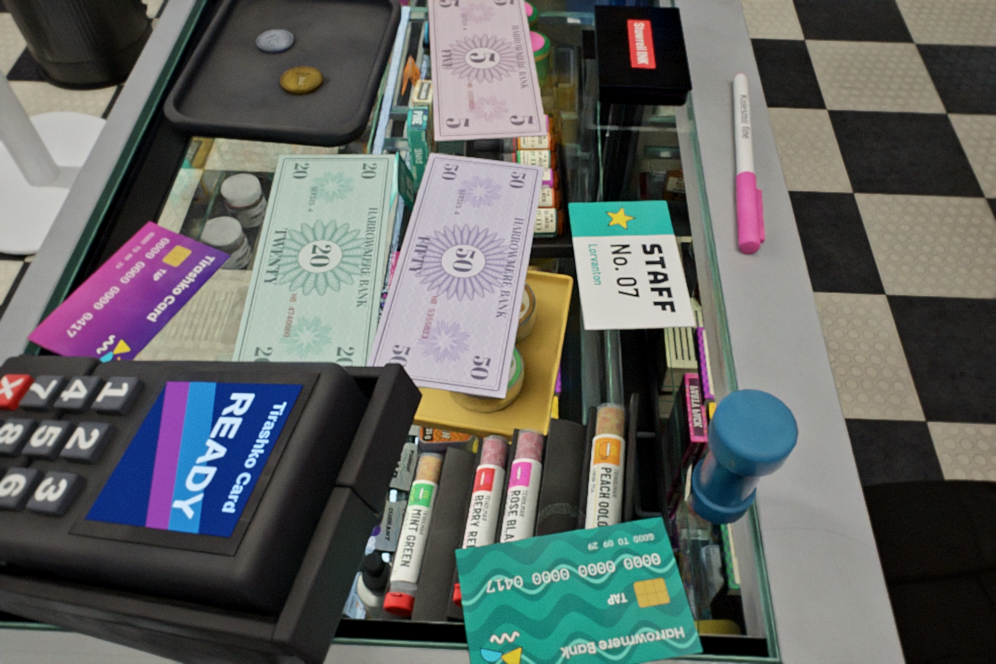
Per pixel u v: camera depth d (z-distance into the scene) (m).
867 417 1.451
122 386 0.274
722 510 0.311
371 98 0.468
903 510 1.332
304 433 0.239
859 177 1.834
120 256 0.405
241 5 0.536
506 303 0.389
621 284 0.397
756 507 0.330
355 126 0.452
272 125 0.450
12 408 0.293
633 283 0.397
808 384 0.365
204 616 0.226
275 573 0.223
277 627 0.213
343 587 0.232
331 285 0.395
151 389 0.274
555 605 0.302
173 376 0.274
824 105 1.991
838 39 2.161
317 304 0.387
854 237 1.721
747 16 2.223
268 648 0.221
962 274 1.660
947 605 1.234
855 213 1.764
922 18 2.226
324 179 0.440
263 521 0.222
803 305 0.392
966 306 1.609
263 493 0.226
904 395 1.481
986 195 1.803
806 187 1.813
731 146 0.462
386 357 0.368
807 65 2.090
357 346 0.373
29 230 1.683
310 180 0.439
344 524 0.233
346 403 0.255
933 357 1.533
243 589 0.214
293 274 0.399
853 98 2.009
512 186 0.438
